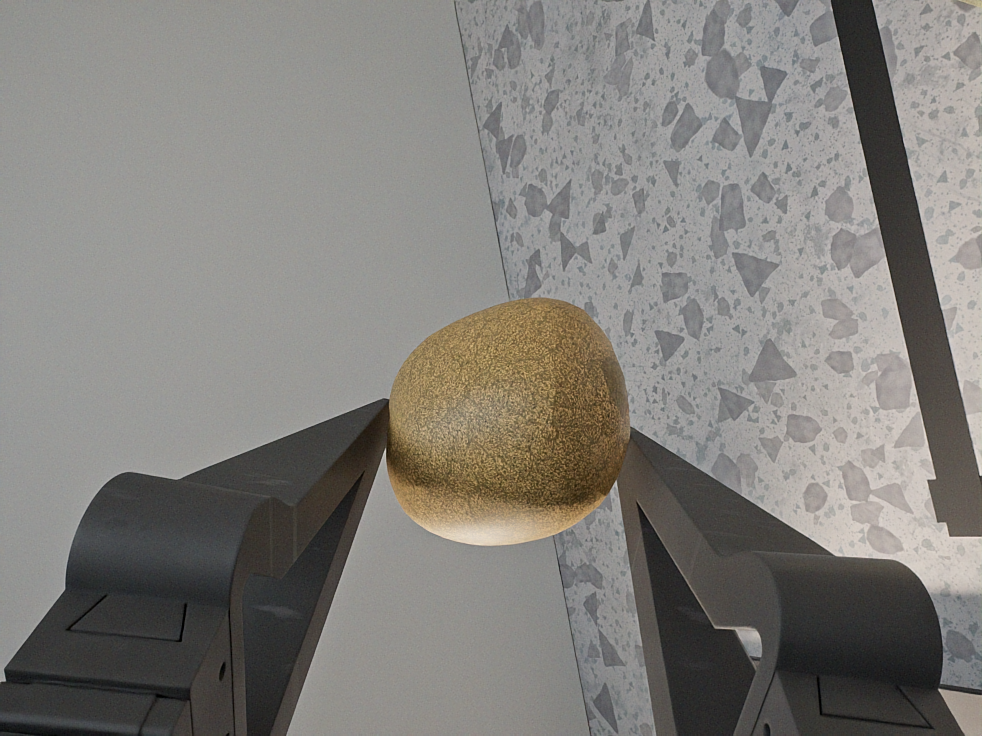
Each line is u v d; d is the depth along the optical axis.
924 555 0.443
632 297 0.634
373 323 0.726
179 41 0.691
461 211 0.790
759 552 0.102
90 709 0.081
